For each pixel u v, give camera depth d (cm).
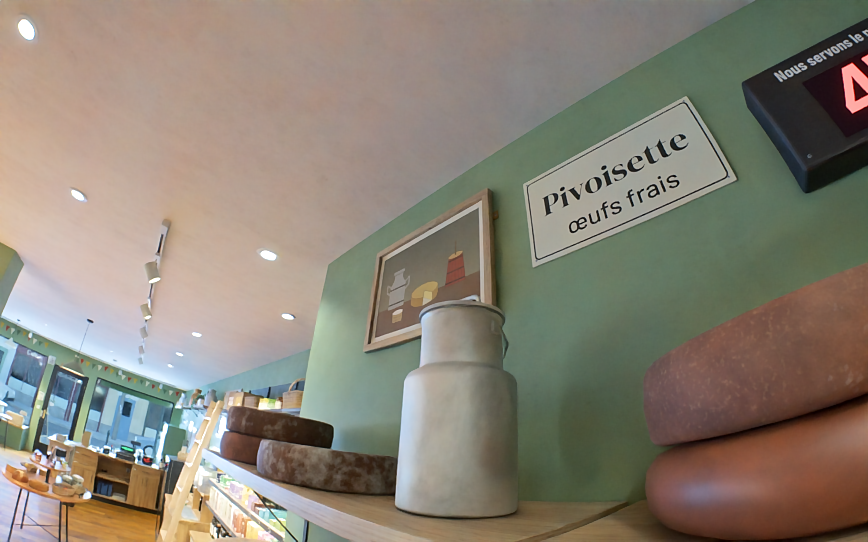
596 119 77.9
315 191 121.9
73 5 54.4
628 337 54.4
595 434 51.5
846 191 32.3
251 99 88.5
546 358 64.8
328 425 93.9
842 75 30.1
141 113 89.4
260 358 344.2
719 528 14.2
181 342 334.3
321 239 147.7
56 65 68.2
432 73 82.0
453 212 102.9
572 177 76.8
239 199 126.7
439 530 29.4
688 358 21.3
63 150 99.3
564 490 50.6
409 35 73.5
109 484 435.2
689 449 20.2
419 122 95.4
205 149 104.3
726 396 17.3
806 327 13.7
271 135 100.1
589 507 40.6
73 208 133.1
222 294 207.1
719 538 14.3
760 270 41.1
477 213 96.4
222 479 279.3
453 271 94.2
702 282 47.9
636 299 55.9
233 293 204.0
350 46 76.0
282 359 331.1
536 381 64.3
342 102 90.2
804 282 35.1
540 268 74.6
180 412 783.8
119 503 427.6
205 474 317.2
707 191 51.5
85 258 181.0
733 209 47.3
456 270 93.5
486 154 104.0
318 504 38.5
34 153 98.5
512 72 80.1
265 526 178.9
